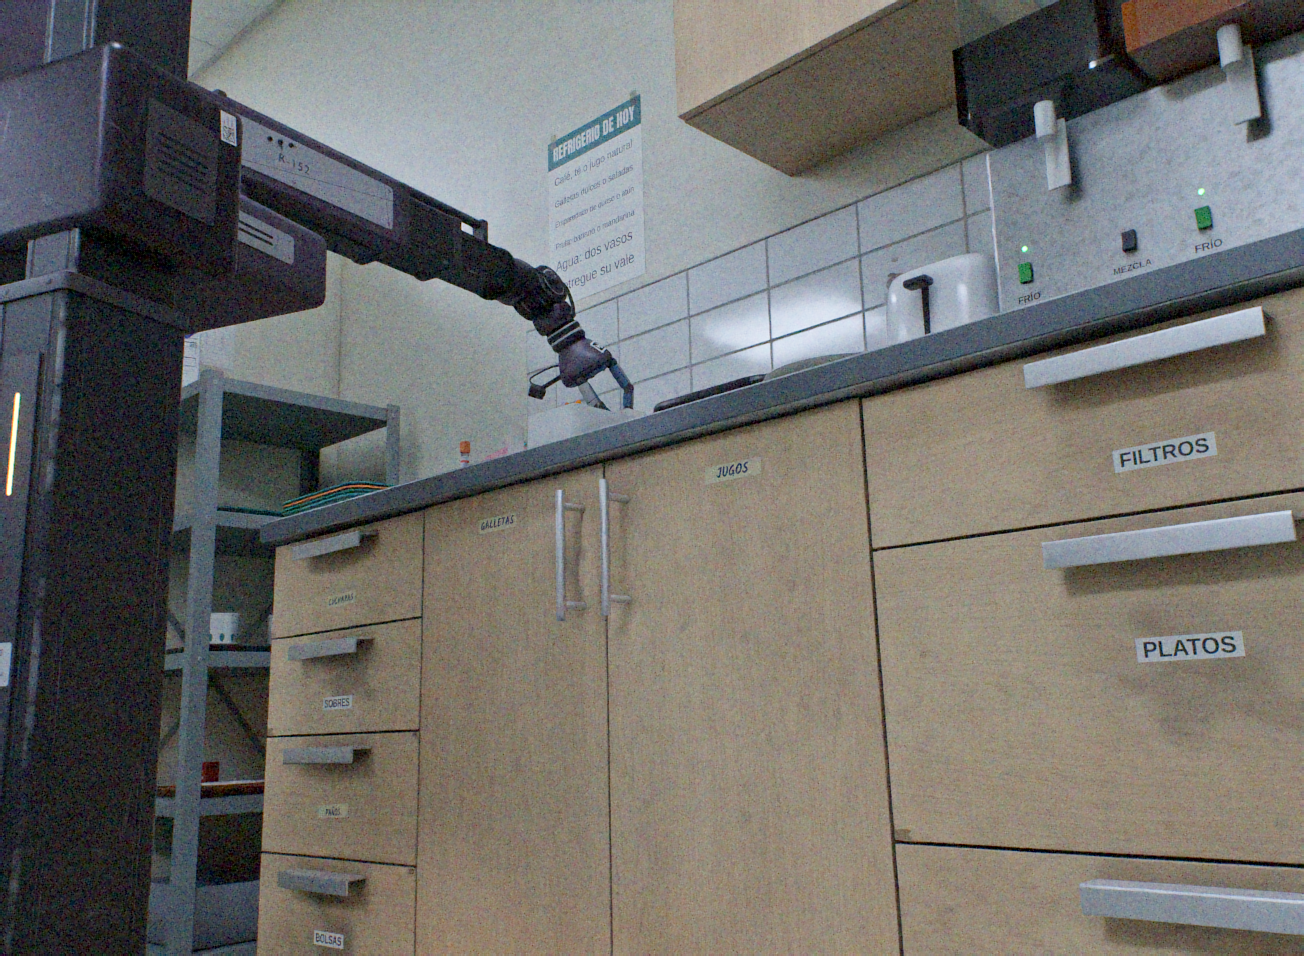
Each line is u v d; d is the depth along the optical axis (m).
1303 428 0.910
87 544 0.901
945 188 1.855
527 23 2.730
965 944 1.048
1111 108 1.295
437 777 1.624
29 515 0.879
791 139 1.958
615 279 2.393
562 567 1.438
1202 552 0.950
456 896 1.559
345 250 1.537
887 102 1.854
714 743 1.282
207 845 2.671
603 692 1.415
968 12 1.626
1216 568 0.941
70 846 0.859
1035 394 1.069
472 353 2.716
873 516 1.174
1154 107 1.260
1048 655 1.028
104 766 0.892
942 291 1.421
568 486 1.513
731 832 1.249
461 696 1.611
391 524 1.792
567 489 1.514
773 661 1.239
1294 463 0.911
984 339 1.087
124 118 0.957
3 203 0.975
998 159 1.385
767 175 2.135
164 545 0.968
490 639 1.584
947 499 1.118
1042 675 1.030
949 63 1.751
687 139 2.298
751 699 1.253
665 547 1.374
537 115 2.657
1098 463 1.020
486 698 1.572
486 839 1.532
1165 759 0.949
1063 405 1.049
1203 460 0.959
